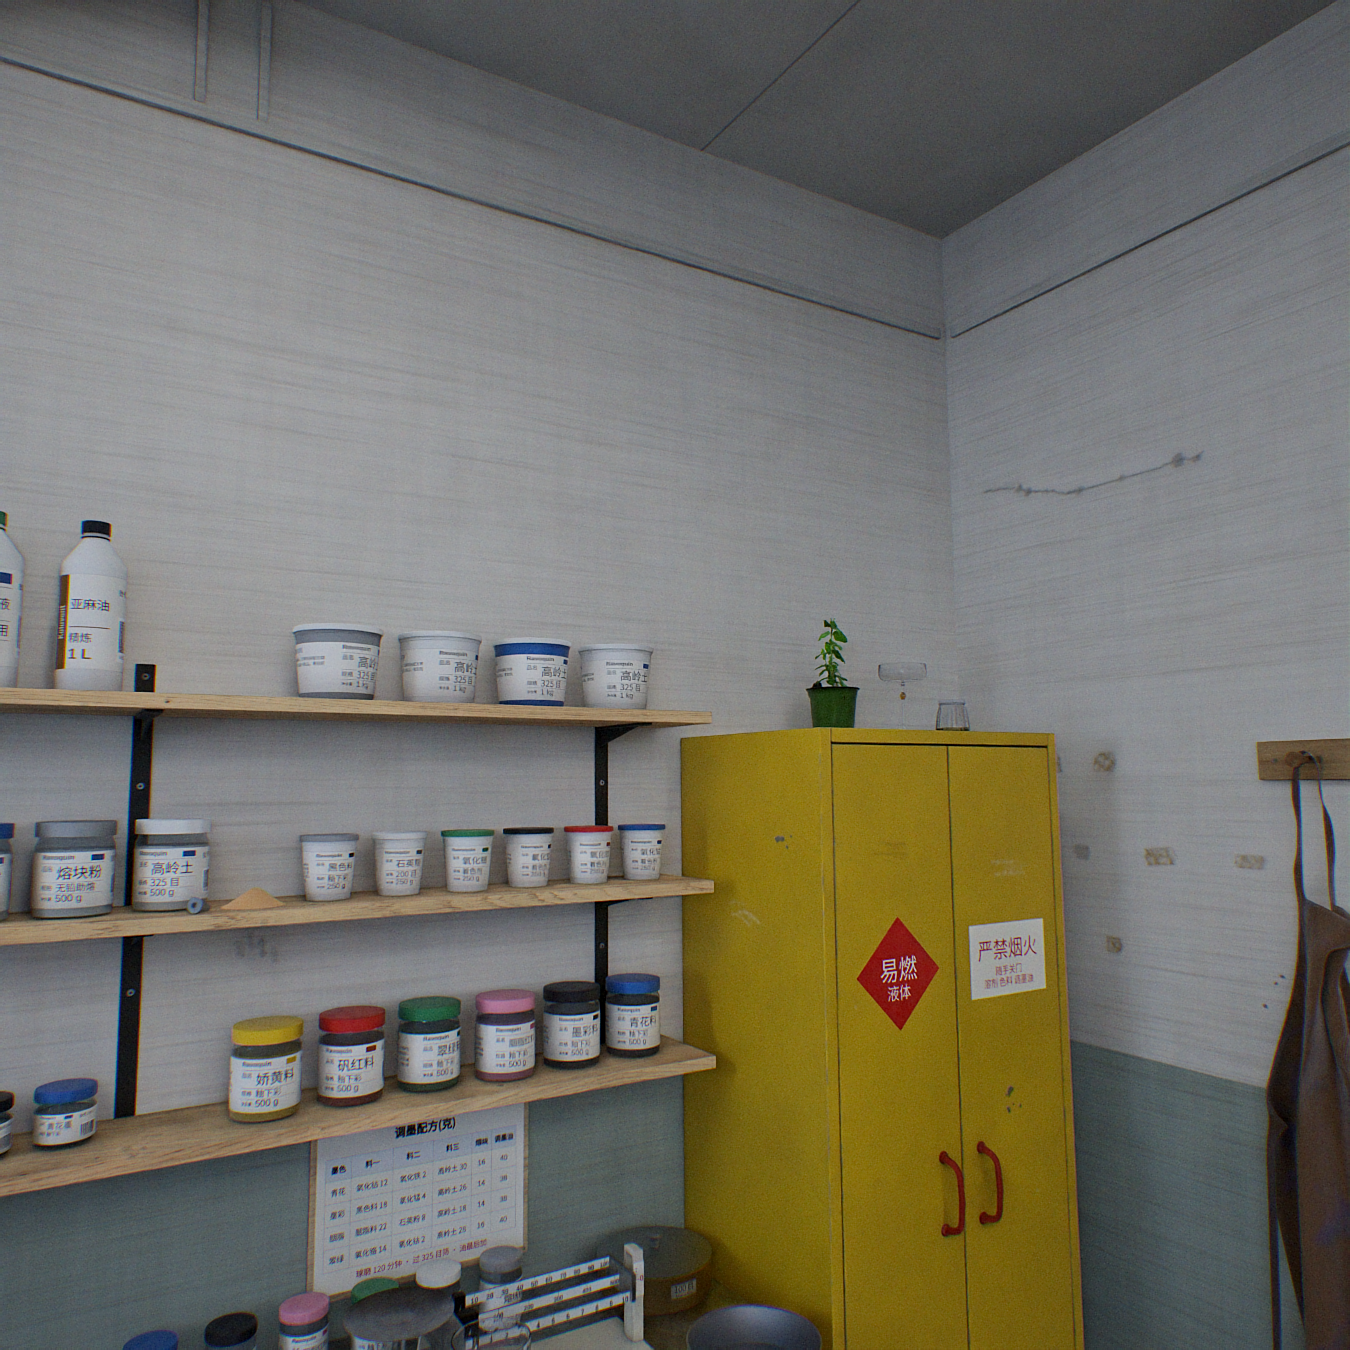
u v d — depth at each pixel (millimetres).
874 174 2403
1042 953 1984
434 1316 1450
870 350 2523
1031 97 2136
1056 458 2352
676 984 2075
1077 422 2309
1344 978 1756
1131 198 2220
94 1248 1524
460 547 1924
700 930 2030
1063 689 2306
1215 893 1988
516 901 1705
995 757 1968
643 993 1878
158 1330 1509
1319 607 1851
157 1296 1559
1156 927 2088
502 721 1828
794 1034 1768
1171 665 2088
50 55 1644
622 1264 1630
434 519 1903
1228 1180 1939
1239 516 1984
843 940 1736
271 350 1779
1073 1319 1937
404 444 1887
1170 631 2094
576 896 1762
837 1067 1704
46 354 1601
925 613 2536
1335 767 1798
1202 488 2051
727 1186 1911
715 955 1982
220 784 1672
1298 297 1910
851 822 1769
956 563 2595
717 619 2211
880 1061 1752
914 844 1840
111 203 1669
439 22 1913
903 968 1798
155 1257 1563
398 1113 1574
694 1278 1779
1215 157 2062
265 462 1756
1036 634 2376
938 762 1889
